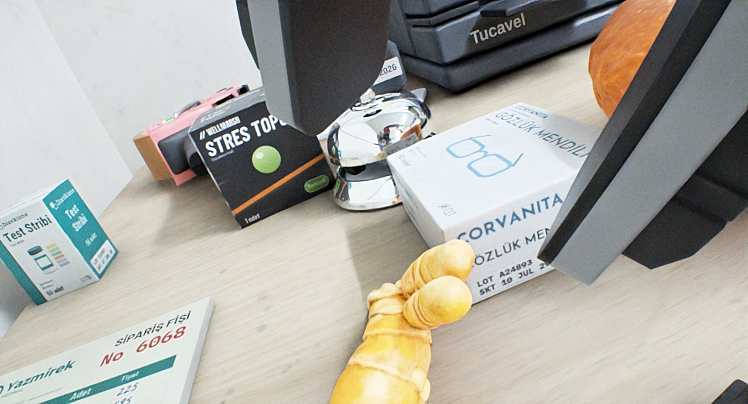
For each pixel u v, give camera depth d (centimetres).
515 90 35.2
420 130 24.7
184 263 28.0
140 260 31.1
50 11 52.9
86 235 31.0
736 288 12.5
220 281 24.3
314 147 29.0
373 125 24.2
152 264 29.7
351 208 26.0
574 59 37.1
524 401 12.1
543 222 15.1
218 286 23.9
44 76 49.2
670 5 13.9
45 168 43.8
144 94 59.8
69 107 52.8
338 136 25.2
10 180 37.8
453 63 37.1
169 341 19.8
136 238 35.7
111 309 25.9
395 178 21.7
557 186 14.6
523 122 19.7
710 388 10.3
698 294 12.9
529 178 15.2
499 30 36.1
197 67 59.9
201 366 18.3
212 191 39.5
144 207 43.0
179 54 58.7
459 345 14.7
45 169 43.7
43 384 20.1
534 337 13.9
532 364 13.0
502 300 15.8
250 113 27.0
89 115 57.2
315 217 27.3
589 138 16.3
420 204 16.7
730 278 12.9
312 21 5.2
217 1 57.1
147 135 44.3
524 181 15.2
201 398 16.6
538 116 19.7
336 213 26.7
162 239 33.3
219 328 20.3
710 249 14.2
